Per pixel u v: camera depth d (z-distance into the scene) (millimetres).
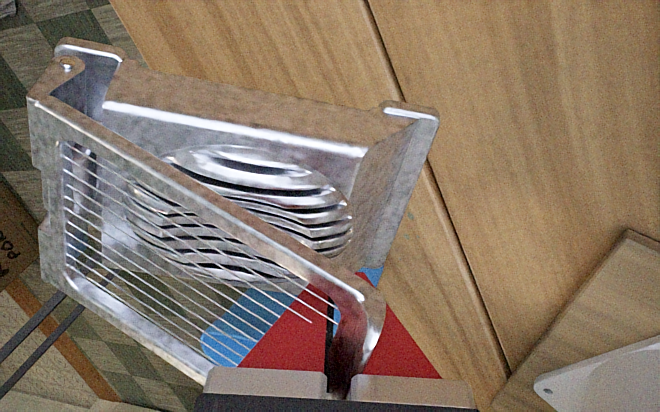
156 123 219
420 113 243
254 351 186
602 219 323
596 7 262
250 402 155
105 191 238
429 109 246
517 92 300
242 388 169
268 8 332
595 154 302
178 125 219
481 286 390
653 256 311
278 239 186
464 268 389
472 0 282
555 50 280
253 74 365
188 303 2535
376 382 172
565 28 272
